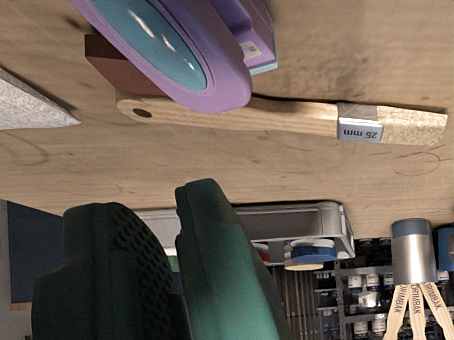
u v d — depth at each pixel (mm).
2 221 1480
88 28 136
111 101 181
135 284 70
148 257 86
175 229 354
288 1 132
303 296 4693
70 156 233
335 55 163
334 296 4640
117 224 78
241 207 365
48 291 63
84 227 72
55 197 300
